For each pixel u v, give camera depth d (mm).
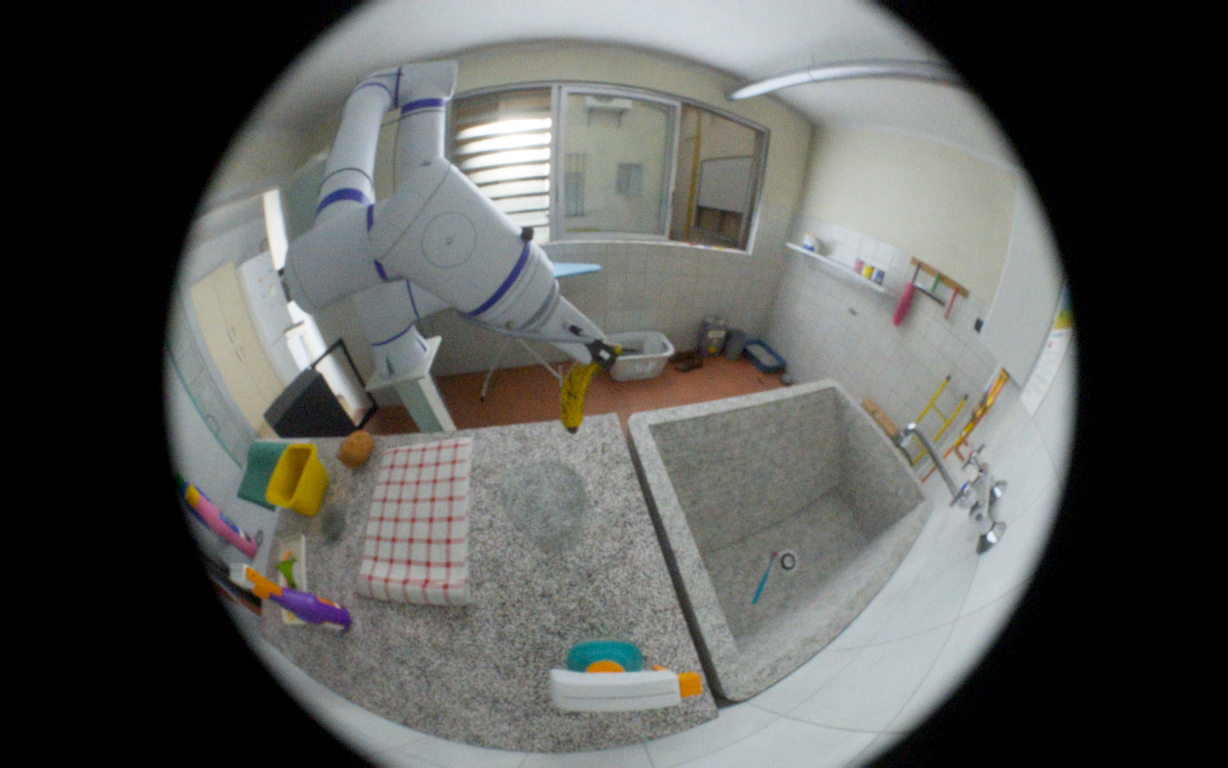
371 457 387
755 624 394
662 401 1898
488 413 1688
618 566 315
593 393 1925
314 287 128
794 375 2201
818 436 664
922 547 202
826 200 1379
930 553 157
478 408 1716
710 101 1049
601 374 2109
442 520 325
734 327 2427
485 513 357
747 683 158
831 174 1213
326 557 185
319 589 129
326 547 200
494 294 197
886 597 171
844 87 421
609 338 2131
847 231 1302
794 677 137
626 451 484
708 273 1991
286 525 170
